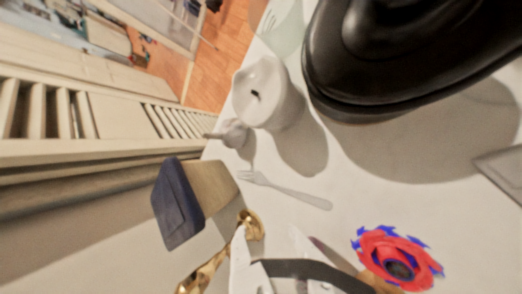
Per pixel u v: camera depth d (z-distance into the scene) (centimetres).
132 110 41.9
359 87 6.4
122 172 32.8
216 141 26.2
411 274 8.8
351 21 6.2
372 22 5.5
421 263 8.9
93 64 158.0
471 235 9.2
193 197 15.4
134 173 34.3
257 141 19.9
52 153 22.1
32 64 112.5
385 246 9.9
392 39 5.4
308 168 15.6
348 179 13.3
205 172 20.1
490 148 8.4
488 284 9.0
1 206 19.8
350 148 12.9
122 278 23.5
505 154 7.6
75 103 34.2
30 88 30.5
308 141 15.3
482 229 8.9
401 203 11.2
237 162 23.2
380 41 5.6
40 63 117.6
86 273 21.9
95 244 24.6
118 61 345.8
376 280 10.8
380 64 5.9
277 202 19.0
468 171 9.0
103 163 29.1
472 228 9.2
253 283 5.2
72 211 26.1
